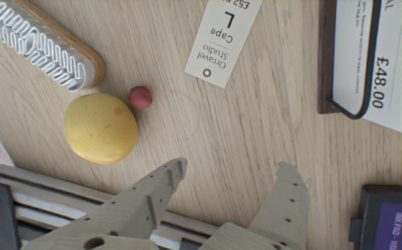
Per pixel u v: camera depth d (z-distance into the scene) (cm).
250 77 21.2
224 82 21.8
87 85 22.9
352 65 16.9
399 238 22.2
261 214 6.8
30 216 29.3
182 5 20.1
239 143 23.9
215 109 23.1
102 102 20.7
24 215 29.4
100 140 20.3
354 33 16.2
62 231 6.5
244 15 19.4
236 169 25.1
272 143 23.1
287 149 23.0
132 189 8.8
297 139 22.4
